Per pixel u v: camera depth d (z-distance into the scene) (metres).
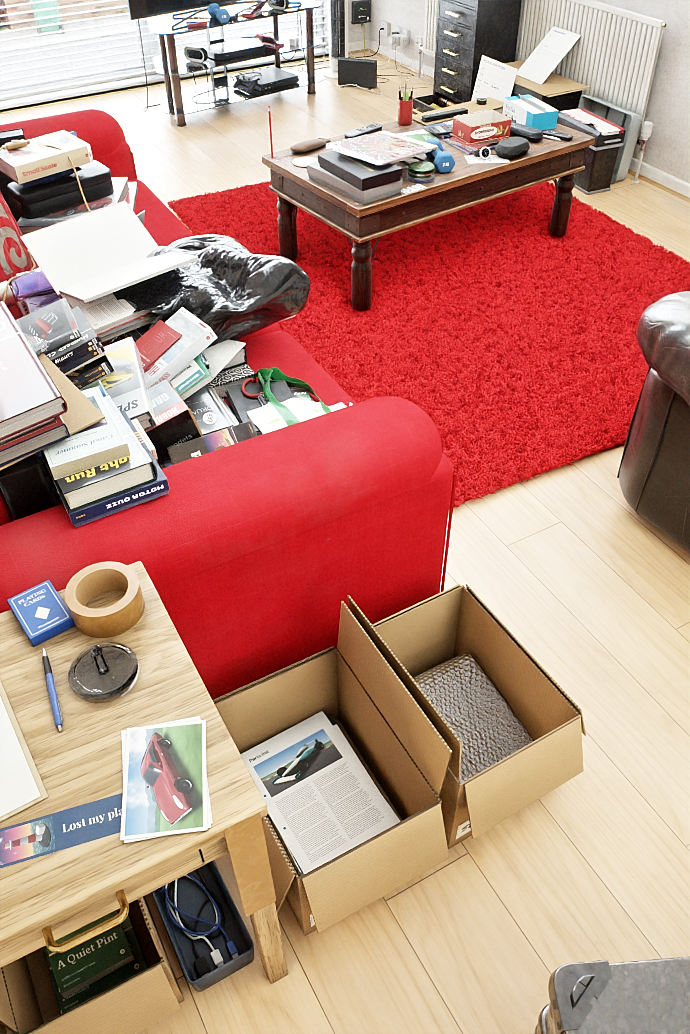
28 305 2.115
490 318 3.000
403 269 3.274
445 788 1.494
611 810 1.659
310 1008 1.400
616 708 1.835
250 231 3.564
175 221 2.709
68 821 0.966
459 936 1.485
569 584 2.105
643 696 1.857
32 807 0.980
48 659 1.129
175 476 1.439
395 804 1.652
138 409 1.585
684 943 1.469
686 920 1.498
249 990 1.422
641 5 3.701
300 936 1.488
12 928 0.877
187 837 0.953
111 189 2.503
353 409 1.581
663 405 1.977
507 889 1.547
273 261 1.937
